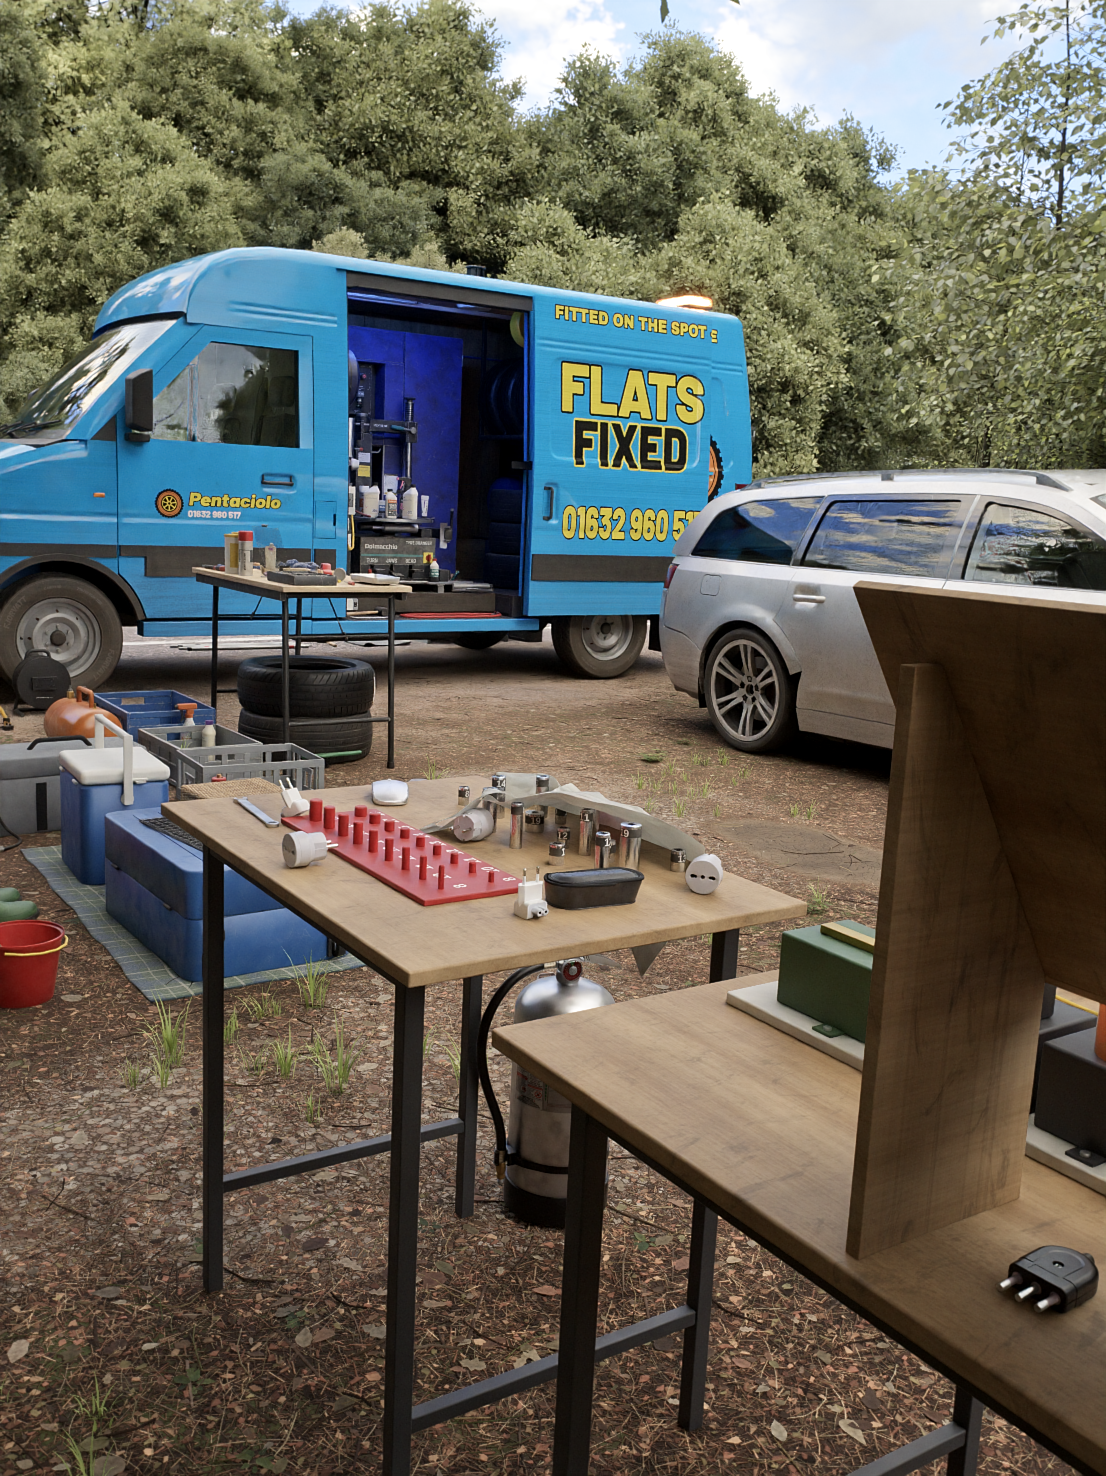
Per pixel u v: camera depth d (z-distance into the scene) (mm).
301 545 7874
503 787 1985
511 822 1821
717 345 9386
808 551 6463
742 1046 1195
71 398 8871
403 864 1669
